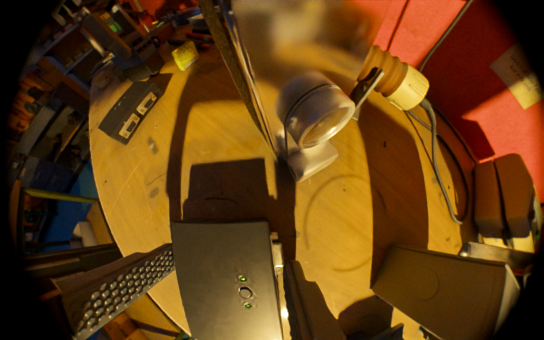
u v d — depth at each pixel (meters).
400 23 0.124
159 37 0.181
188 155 0.104
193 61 0.151
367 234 0.090
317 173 0.105
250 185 0.099
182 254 0.058
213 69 0.146
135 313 0.378
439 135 0.134
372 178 0.106
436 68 0.136
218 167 0.102
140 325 0.346
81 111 0.609
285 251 0.085
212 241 0.063
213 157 0.104
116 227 0.074
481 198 0.087
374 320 0.061
